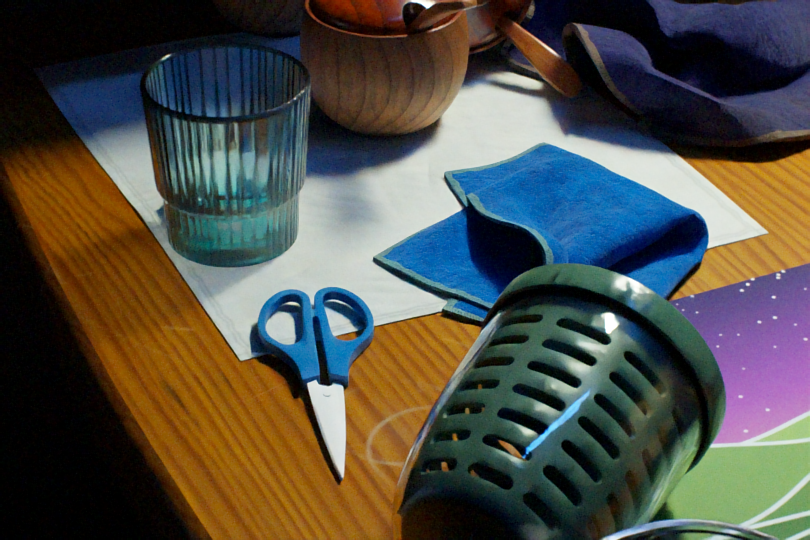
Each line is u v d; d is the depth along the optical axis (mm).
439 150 1004
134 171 980
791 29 1071
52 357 1344
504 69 1092
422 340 848
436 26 976
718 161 999
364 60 969
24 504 1403
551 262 861
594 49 1018
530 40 1063
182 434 785
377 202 955
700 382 691
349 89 981
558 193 921
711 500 747
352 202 955
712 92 1061
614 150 1007
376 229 931
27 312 1313
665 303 692
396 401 807
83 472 1413
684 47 1060
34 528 1419
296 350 826
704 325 856
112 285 885
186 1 1173
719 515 739
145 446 778
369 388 815
